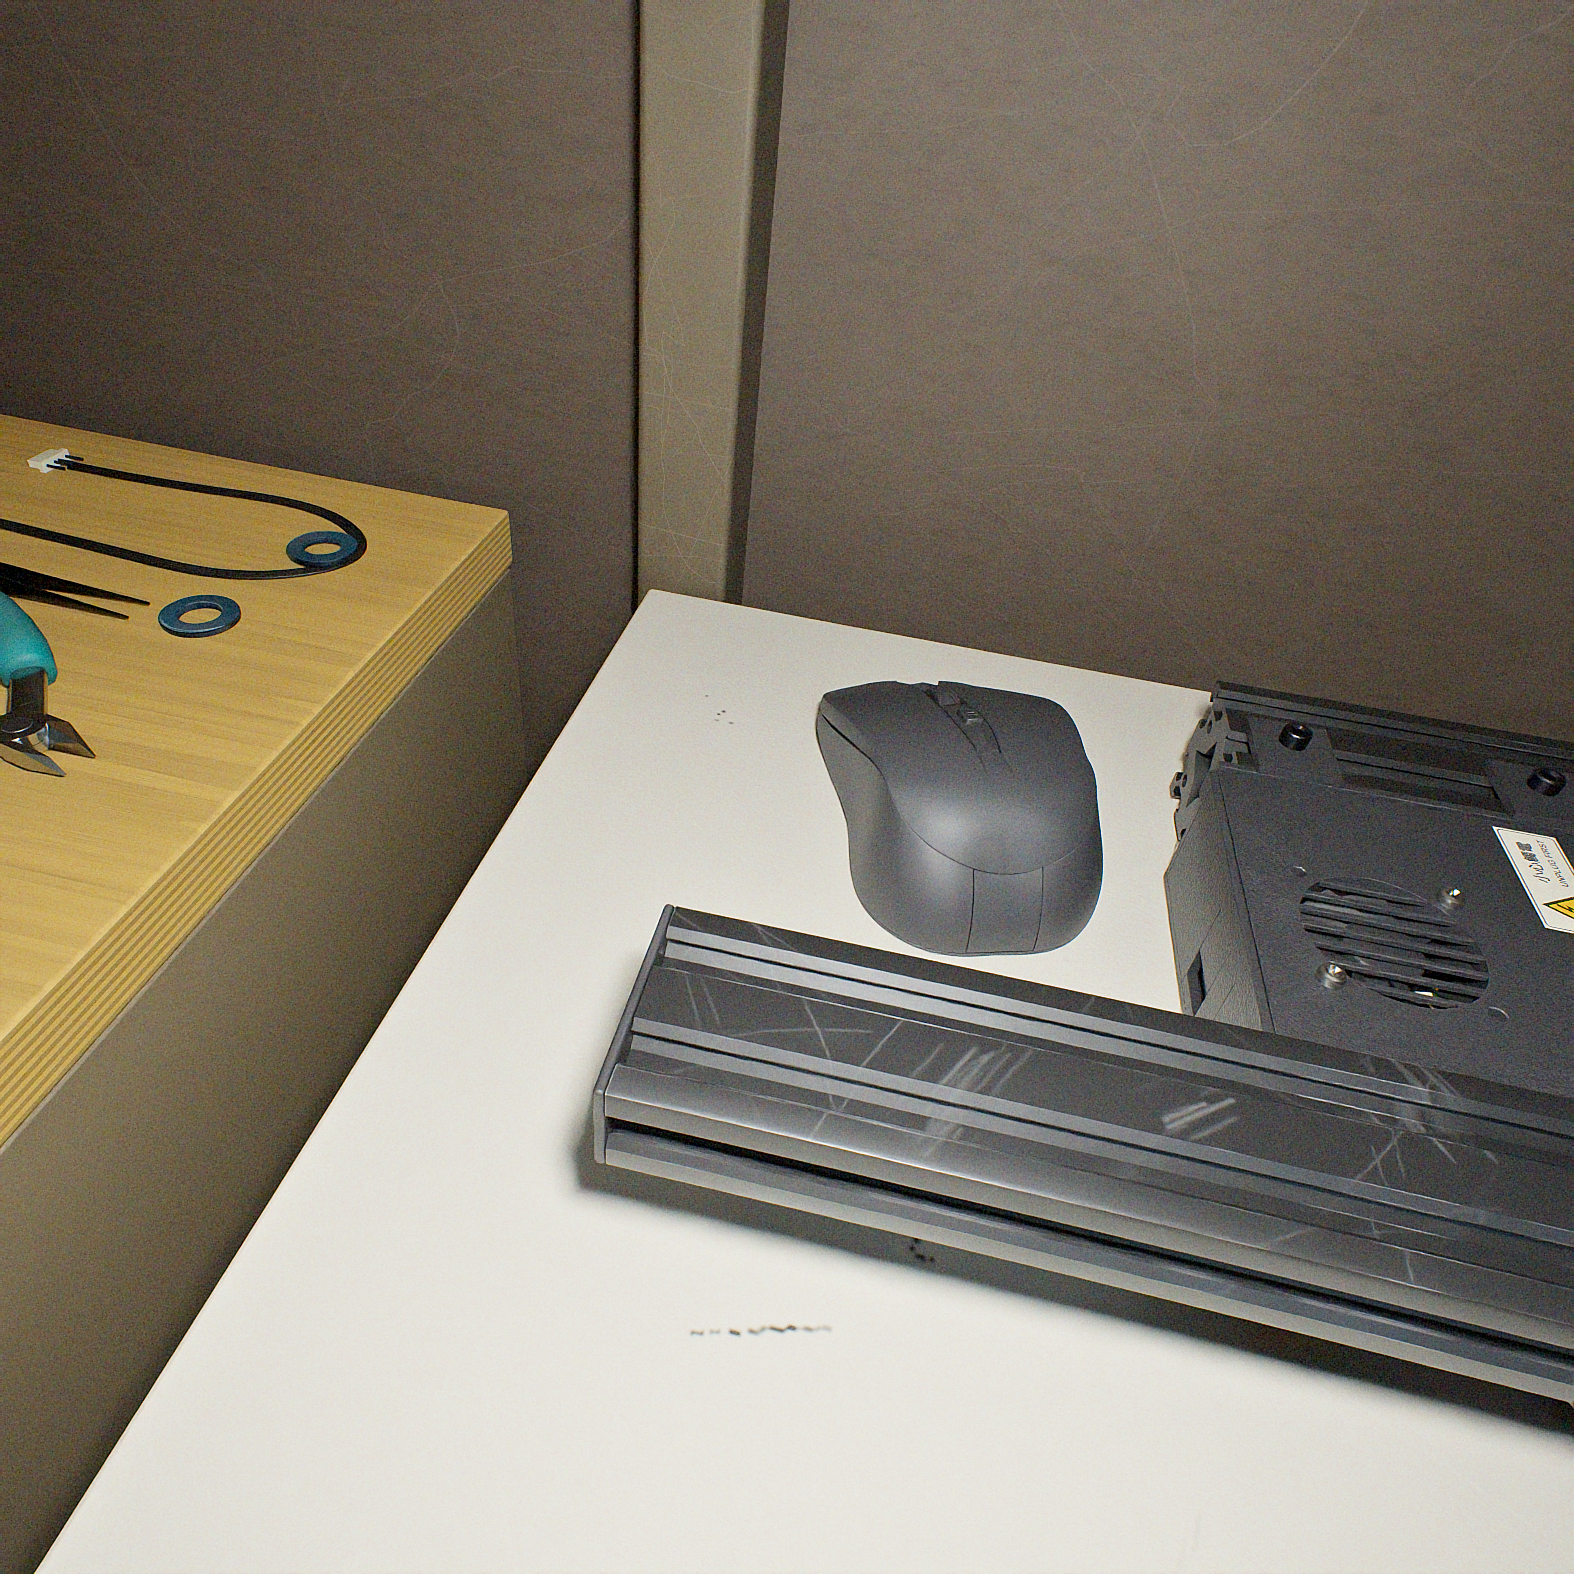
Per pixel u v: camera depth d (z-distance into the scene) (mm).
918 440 390
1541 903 237
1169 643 420
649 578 397
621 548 444
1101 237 338
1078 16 306
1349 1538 177
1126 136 321
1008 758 268
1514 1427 193
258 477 431
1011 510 399
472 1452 174
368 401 426
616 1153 164
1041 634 429
